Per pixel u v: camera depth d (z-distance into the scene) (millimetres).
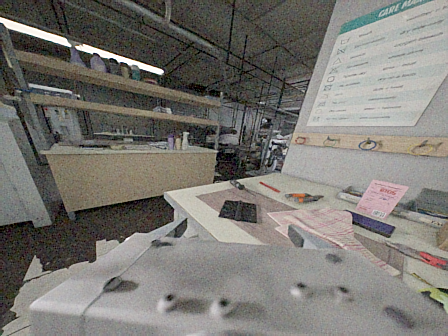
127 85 1283
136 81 1298
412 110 536
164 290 53
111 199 1564
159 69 2397
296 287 54
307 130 815
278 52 2173
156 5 1493
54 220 1417
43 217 1269
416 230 409
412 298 53
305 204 523
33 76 2712
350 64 639
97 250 1114
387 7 541
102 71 1213
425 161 535
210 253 77
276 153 3696
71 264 992
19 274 901
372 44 583
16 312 719
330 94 709
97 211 1623
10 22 1504
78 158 1274
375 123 611
